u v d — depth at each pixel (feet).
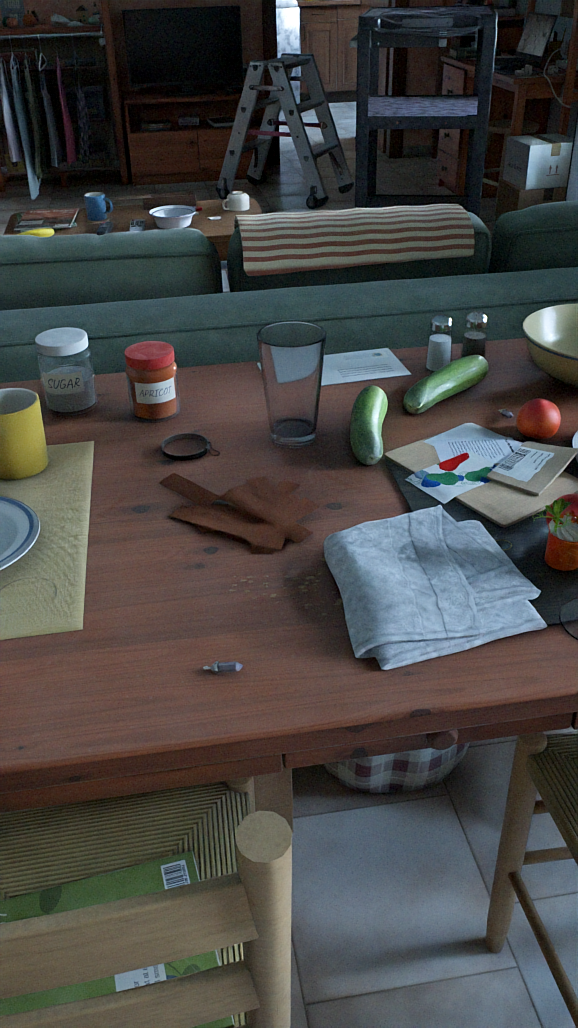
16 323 4.793
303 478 3.619
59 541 3.257
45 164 18.186
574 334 4.583
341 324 4.915
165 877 3.162
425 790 5.327
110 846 3.297
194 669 2.675
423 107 13.386
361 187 13.183
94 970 1.731
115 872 3.184
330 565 3.010
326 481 3.595
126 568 3.120
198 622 2.861
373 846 5.004
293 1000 4.283
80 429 4.036
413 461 3.666
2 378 4.734
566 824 3.363
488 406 4.140
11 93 17.737
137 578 3.069
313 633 2.802
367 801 5.269
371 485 3.560
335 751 2.857
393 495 3.492
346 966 4.419
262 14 18.922
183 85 18.756
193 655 2.728
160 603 2.948
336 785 5.374
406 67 19.946
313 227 5.246
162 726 2.481
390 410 4.128
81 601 2.958
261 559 3.147
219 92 18.865
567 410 4.086
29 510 3.343
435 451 3.734
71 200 18.196
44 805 2.762
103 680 2.643
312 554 3.166
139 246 5.176
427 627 2.716
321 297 5.018
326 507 3.428
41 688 2.621
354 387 4.351
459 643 2.696
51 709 2.547
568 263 5.625
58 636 2.818
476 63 14.000
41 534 3.299
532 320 4.443
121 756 2.412
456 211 5.425
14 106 17.893
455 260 5.491
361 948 4.497
